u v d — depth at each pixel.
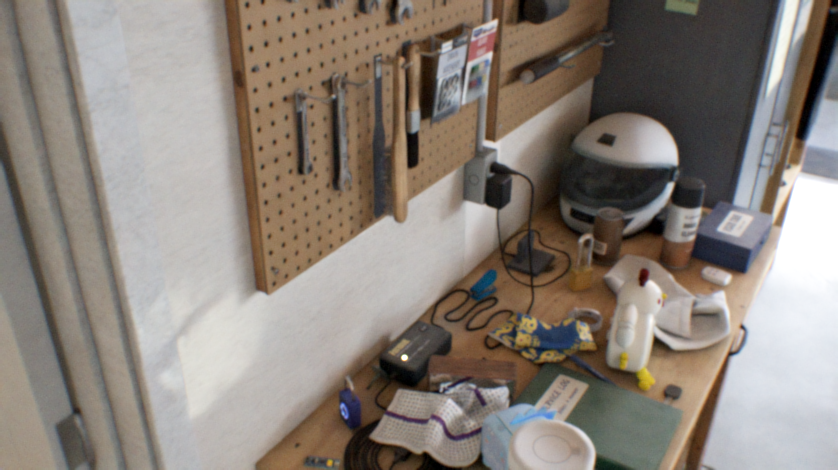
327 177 1.092
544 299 1.590
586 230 1.791
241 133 0.944
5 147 1.075
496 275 1.591
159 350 0.915
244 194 0.990
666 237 1.687
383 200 1.239
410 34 1.170
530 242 1.543
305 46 0.972
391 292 1.403
